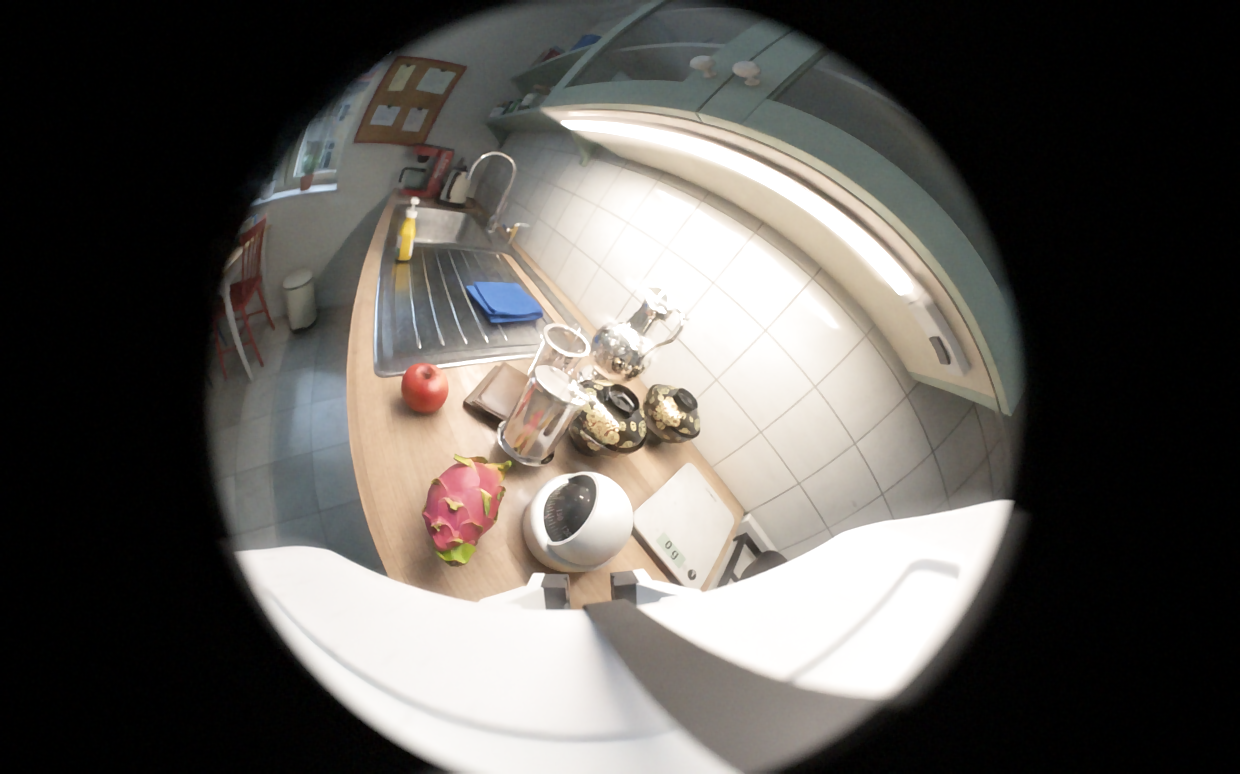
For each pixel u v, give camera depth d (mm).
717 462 535
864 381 307
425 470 228
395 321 322
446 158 694
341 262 803
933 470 195
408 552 159
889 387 271
